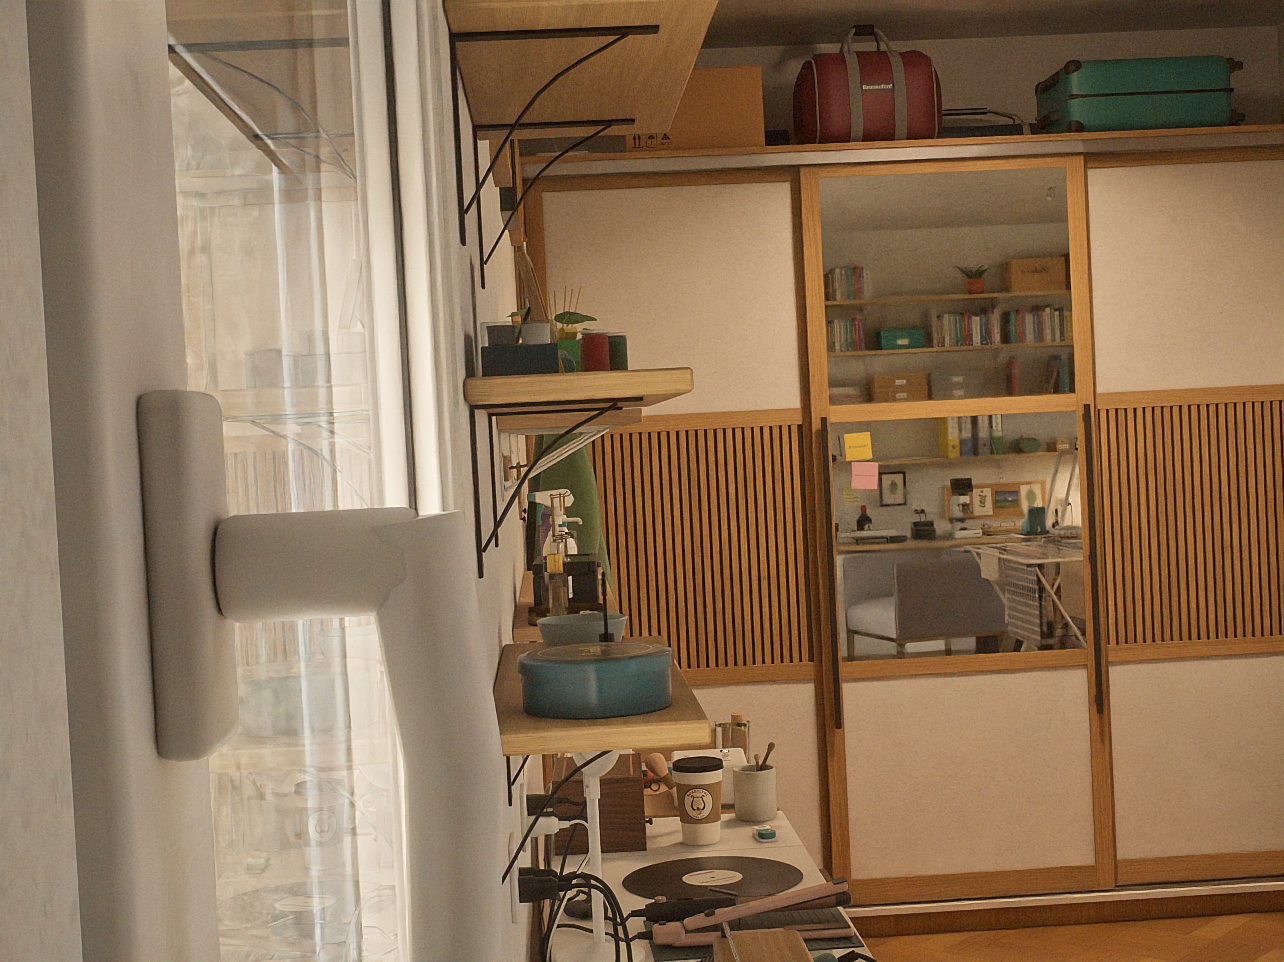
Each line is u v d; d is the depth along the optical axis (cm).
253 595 33.7
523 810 262.4
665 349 514.8
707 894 285.0
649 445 515.7
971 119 574.8
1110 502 522.6
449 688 33.9
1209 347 522.4
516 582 313.9
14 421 24.7
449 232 145.9
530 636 269.1
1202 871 525.7
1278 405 523.3
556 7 154.8
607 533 515.8
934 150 510.8
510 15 156.9
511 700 173.9
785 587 517.8
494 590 205.0
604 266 513.4
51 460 26.5
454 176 159.2
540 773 471.7
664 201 513.7
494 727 34.6
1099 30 572.2
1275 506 524.9
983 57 574.5
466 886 34.0
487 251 244.9
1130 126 516.7
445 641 33.8
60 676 26.3
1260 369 523.3
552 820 264.2
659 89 193.9
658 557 515.8
